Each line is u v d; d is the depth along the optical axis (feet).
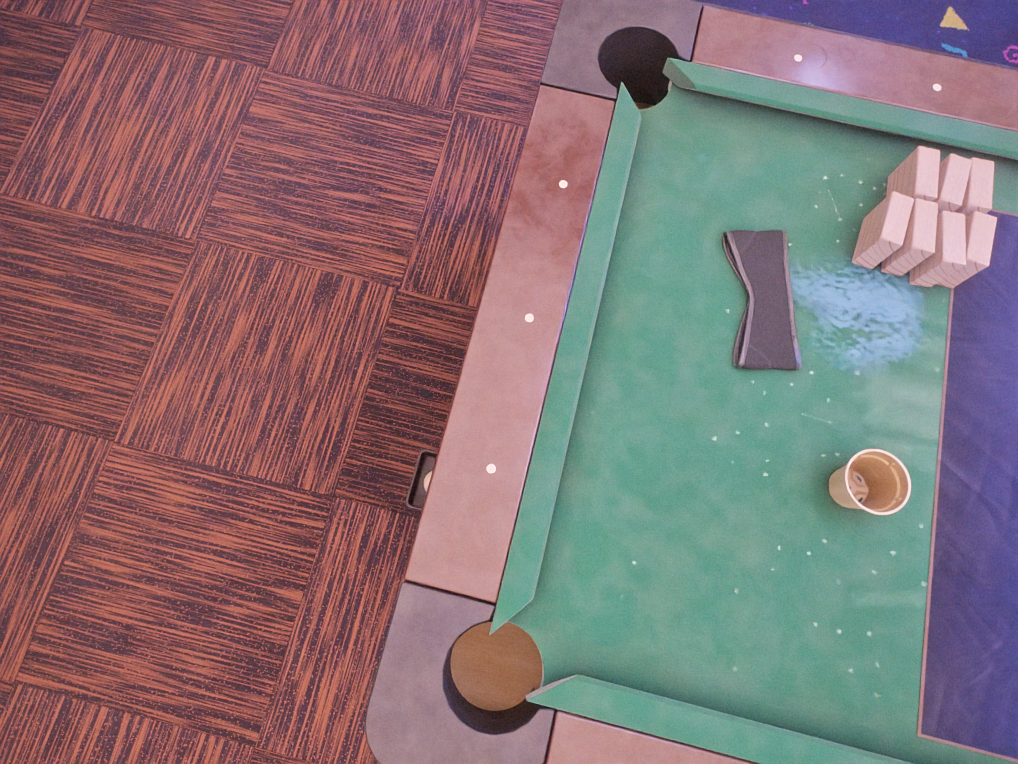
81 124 6.827
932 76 4.007
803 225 3.892
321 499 5.893
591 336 3.558
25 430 6.004
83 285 6.374
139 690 5.469
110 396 6.099
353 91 6.992
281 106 6.929
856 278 3.810
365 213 6.628
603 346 3.676
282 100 6.948
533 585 3.213
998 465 3.540
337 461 5.983
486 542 3.254
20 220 6.537
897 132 3.927
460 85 7.037
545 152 3.825
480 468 3.347
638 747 3.032
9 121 6.819
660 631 3.296
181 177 6.693
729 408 3.597
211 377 6.163
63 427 6.017
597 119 3.888
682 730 3.056
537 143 3.839
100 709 5.427
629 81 4.505
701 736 3.051
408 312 6.365
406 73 7.063
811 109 3.939
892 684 3.253
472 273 6.482
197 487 5.901
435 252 6.533
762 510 3.459
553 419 3.422
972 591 3.370
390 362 6.233
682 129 4.045
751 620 3.317
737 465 3.518
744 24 4.082
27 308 6.304
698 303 3.752
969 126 3.924
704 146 4.017
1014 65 7.227
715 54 4.021
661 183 3.946
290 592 5.686
